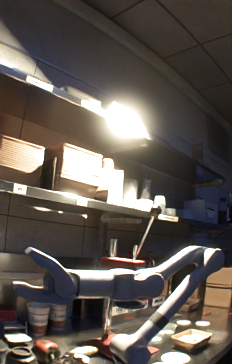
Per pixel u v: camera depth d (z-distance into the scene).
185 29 1.599
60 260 1.120
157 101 1.843
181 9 1.404
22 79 0.754
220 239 2.425
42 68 1.170
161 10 1.443
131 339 0.573
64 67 1.271
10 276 0.932
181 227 1.686
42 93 0.834
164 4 1.384
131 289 0.571
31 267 1.016
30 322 0.832
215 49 1.745
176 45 1.786
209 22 1.472
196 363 0.650
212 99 2.500
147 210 1.220
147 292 0.580
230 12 1.327
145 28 1.644
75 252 1.217
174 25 1.571
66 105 0.916
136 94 1.674
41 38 1.175
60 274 0.500
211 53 1.804
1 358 0.505
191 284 0.658
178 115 2.040
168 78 1.968
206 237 2.197
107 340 0.827
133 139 1.198
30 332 0.832
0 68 0.699
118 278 0.567
